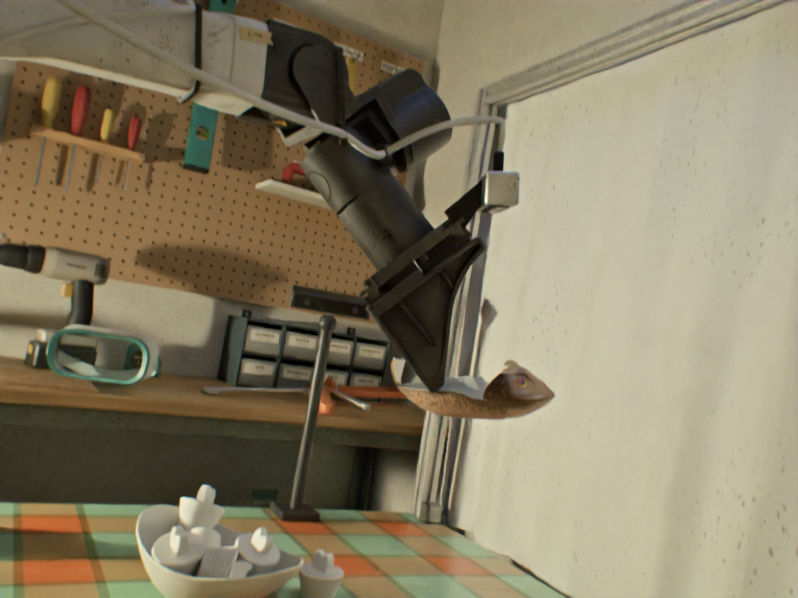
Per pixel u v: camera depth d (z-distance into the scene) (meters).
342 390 1.495
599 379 0.961
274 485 1.723
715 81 0.894
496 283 1.214
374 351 1.688
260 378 1.655
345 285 1.773
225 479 1.664
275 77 0.519
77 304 1.359
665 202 0.922
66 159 1.464
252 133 1.647
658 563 0.830
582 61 1.046
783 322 0.750
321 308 1.114
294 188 1.591
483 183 0.558
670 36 0.932
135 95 1.524
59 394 1.074
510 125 1.270
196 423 1.194
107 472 1.541
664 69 0.962
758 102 0.827
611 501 0.919
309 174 0.571
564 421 1.018
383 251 0.564
